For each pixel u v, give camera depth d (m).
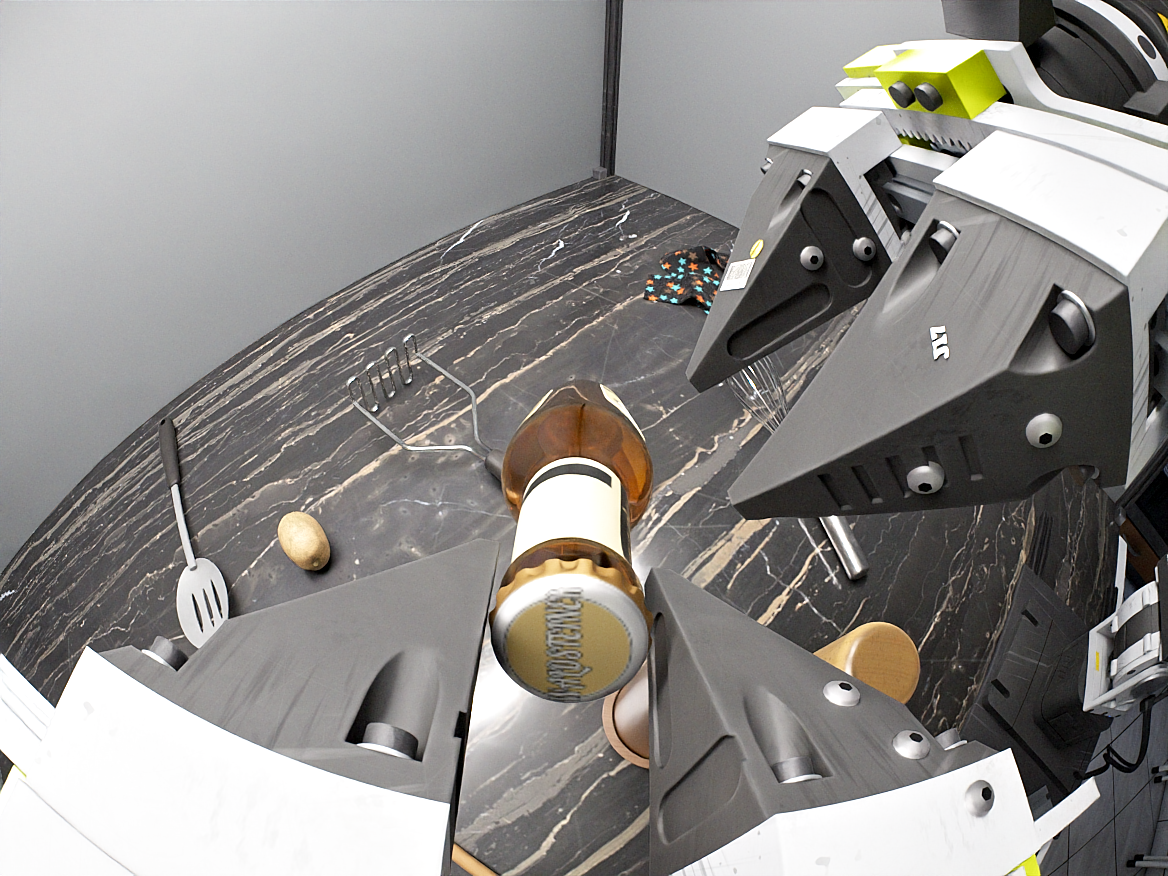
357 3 0.390
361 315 0.609
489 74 0.592
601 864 0.259
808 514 0.082
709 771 0.054
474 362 0.554
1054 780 0.206
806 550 0.418
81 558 0.360
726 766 0.051
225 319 0.529
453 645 0.061
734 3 0.508
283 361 0.557
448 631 0.064
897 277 0.067
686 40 0.603
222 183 0.425
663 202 0.811
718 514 0.442
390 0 0.415
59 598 0.320
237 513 0.423
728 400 0.527
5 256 0.211
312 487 0.448
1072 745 0.219
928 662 0.342
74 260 0.308
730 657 0.070
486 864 0.255
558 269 0.669
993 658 0.311
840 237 0.107
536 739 0.321
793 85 0.543
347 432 0.490
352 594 0.066
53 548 0.357
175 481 0.424
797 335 0.121
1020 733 0.249
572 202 0.800
